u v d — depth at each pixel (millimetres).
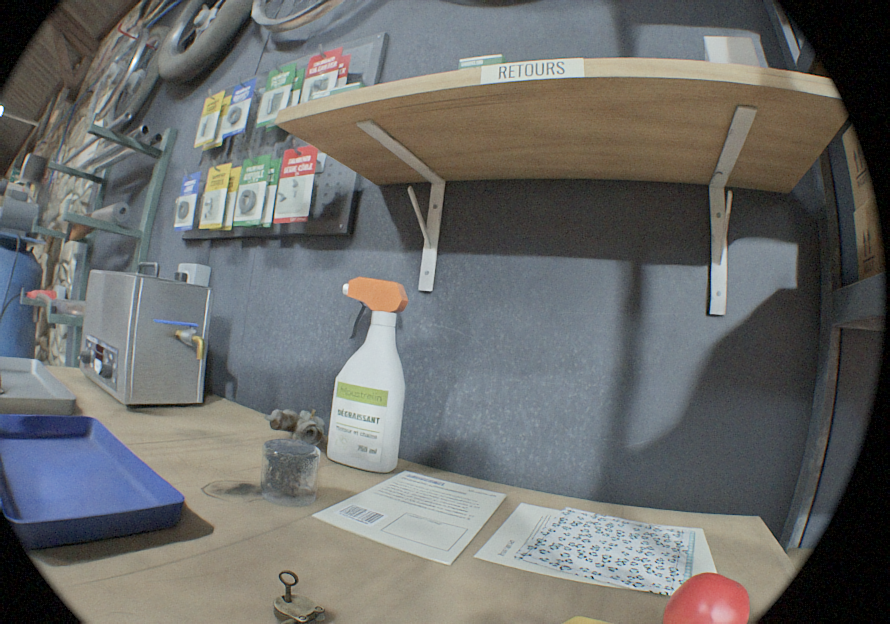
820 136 270
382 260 705
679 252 494
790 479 373
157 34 1319
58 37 1958
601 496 499
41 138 3026
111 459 370
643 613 231
